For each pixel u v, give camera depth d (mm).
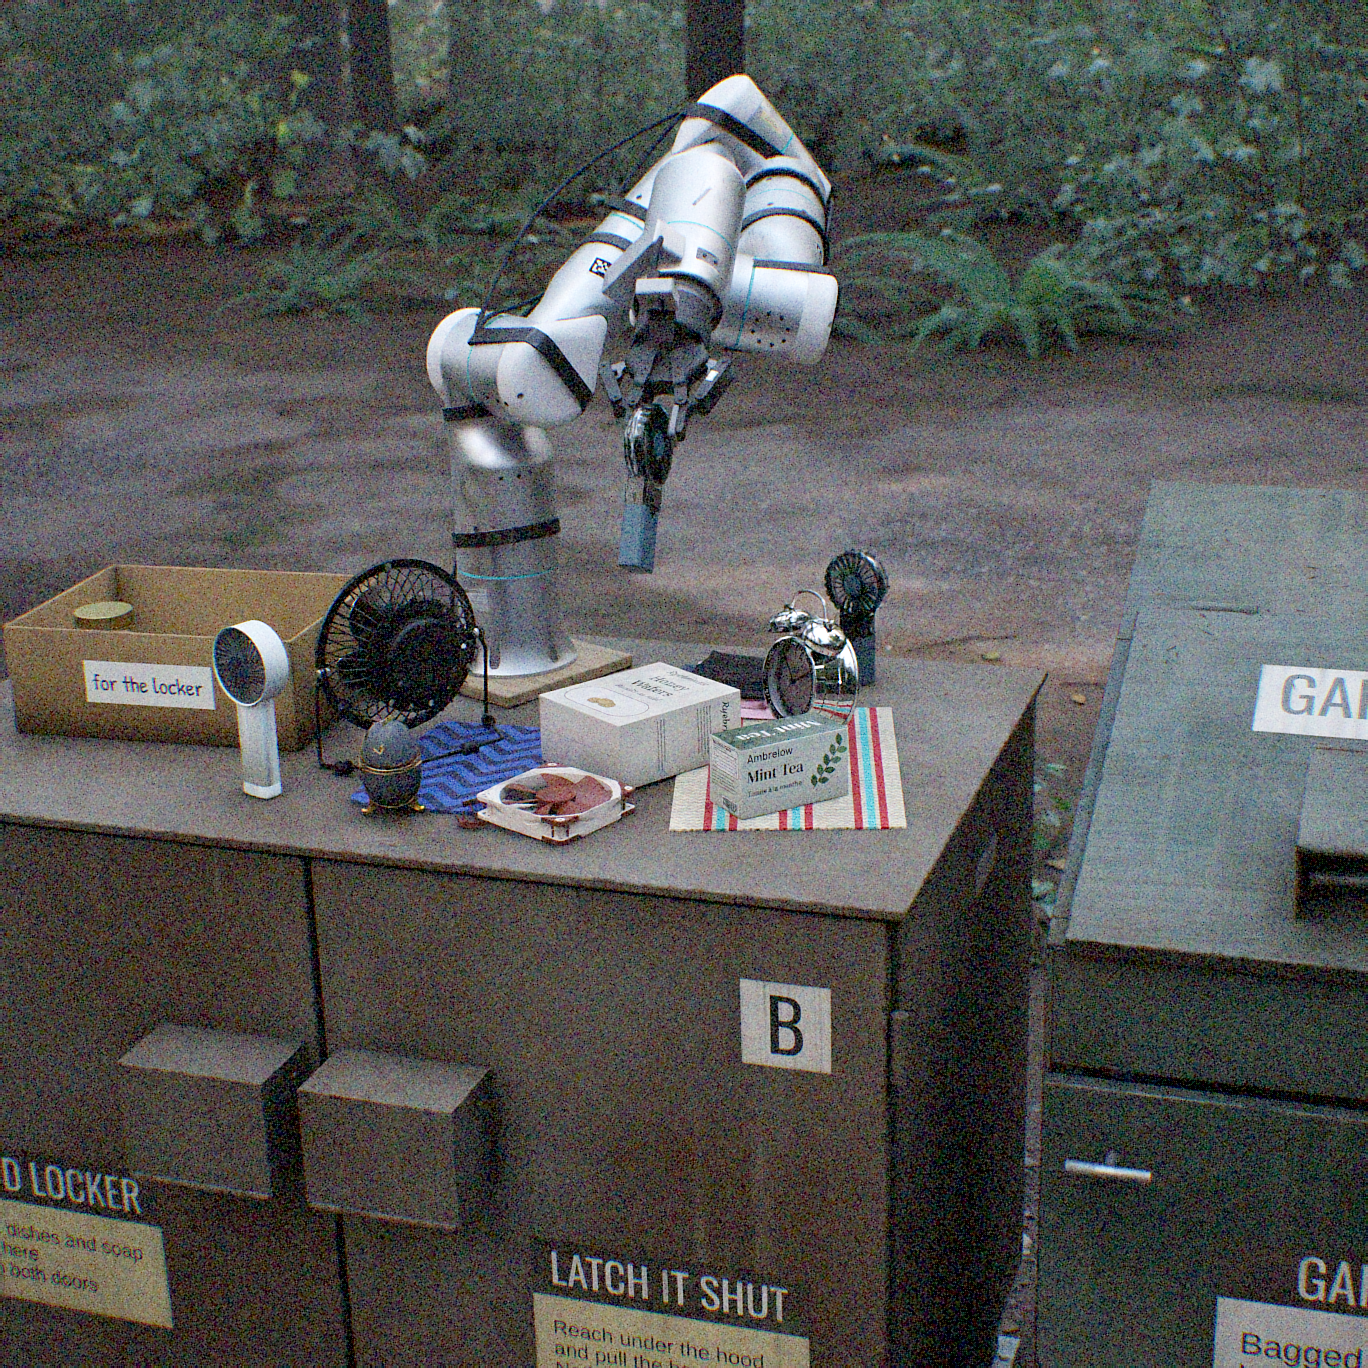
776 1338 2334
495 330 2651
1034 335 9704
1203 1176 2170
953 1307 2592
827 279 2443
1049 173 14367
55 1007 2504
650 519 2176
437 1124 2268
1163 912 2149
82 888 2441
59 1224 2601
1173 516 2618
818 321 2426
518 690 2727
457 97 21815
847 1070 2212
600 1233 2364
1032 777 2820
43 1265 2629
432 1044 2358
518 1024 2316
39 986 2502
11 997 2520
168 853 2390
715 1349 2362
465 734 2620
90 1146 2550
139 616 2893
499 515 2724
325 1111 2307
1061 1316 2266
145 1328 2609
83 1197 2577
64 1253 2613
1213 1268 2197
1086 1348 2269
